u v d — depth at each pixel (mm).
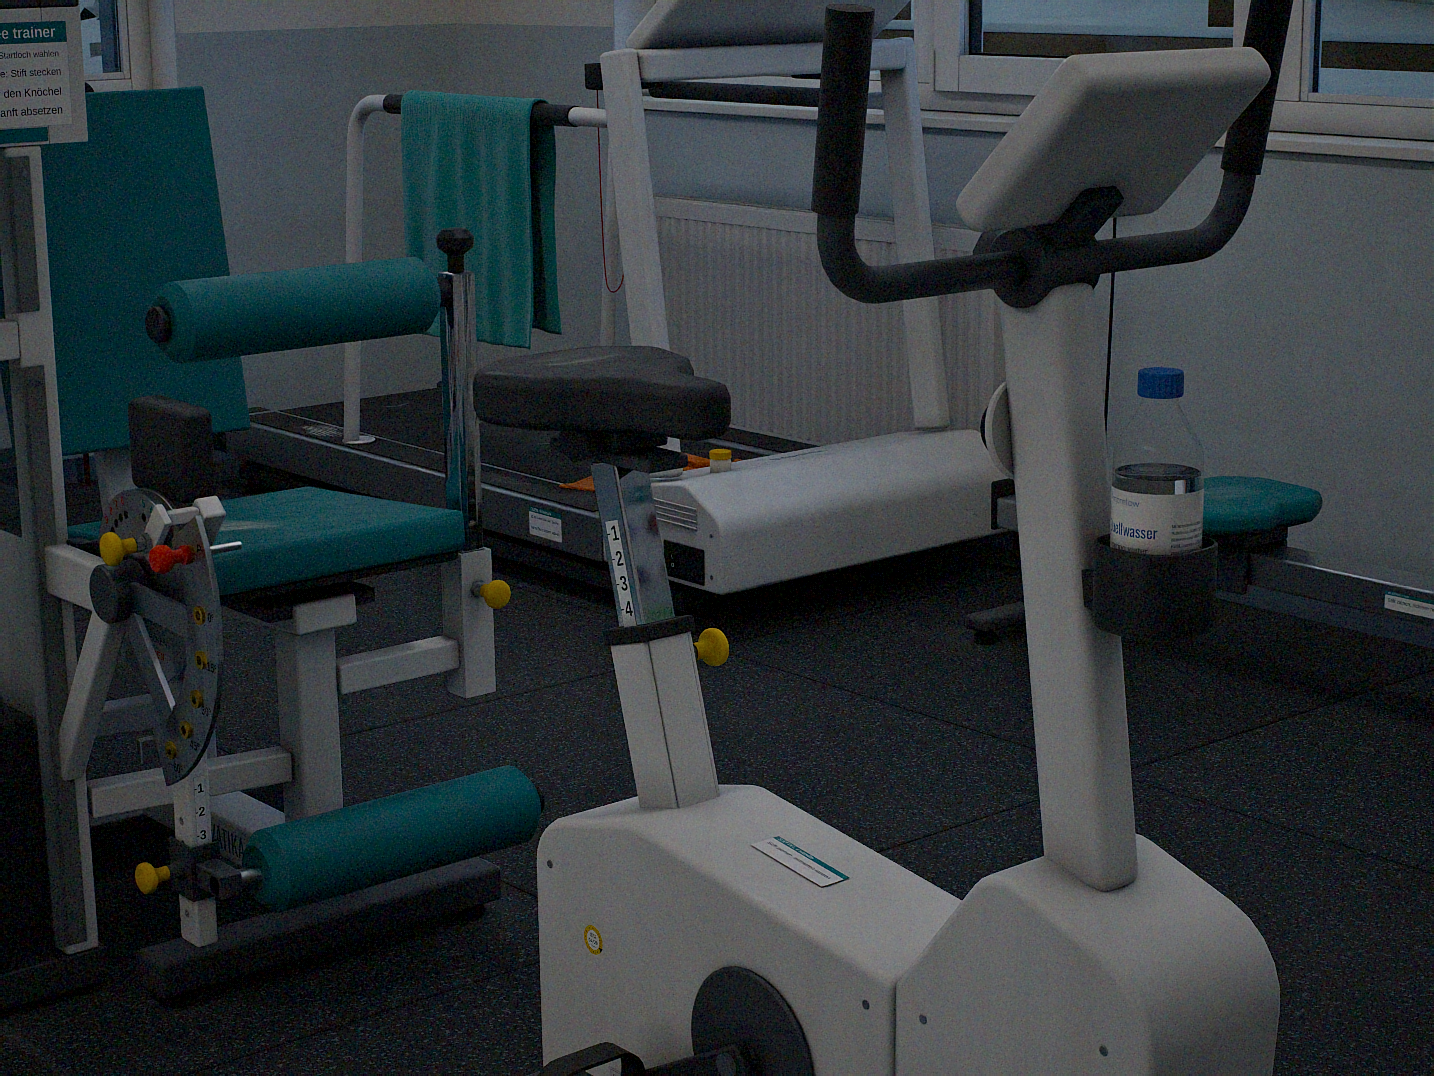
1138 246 2025
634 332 4780
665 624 2421
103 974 3153
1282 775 3935
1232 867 3544
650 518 2436
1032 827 3717
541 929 2527
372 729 4227
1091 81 1772
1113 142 1860
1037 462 1979
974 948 2036
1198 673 4494
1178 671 4508
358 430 5668
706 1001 2319
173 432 2848
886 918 2234
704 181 6047
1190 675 4482
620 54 4679
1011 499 4748
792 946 2219
